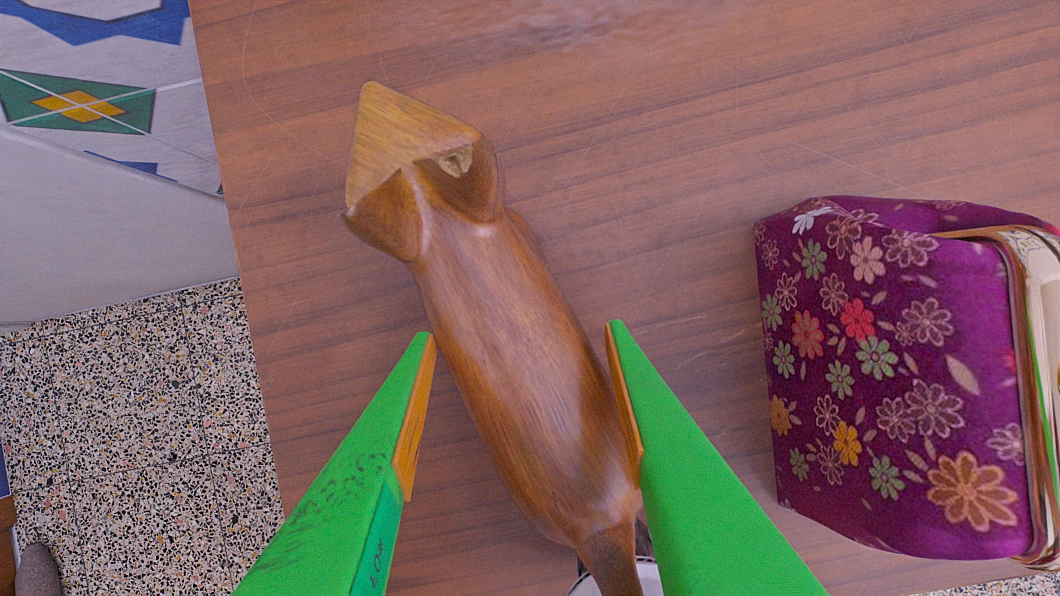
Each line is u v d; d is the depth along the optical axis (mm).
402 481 108
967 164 192
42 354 1075
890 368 134
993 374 111
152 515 1053
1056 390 101
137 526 1055
